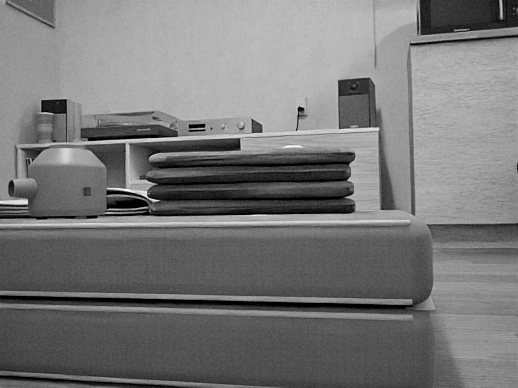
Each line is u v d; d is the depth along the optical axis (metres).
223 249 0.573
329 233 0.551
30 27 3.039
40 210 0.705
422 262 0.531
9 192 0.703
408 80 2.712
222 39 3.086
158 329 0.587
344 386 0.543
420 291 0.531
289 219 0.574
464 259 1.881
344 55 2.926
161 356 0.585
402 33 2.860
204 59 3.107
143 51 3.195
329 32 2.948
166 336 0.585
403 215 0.588
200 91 3.106
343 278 0.544
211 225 0.581
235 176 0.797
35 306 0.626
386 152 2.859
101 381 0.605
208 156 0.797
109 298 0.641
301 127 2.966
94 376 0.607
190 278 0.581
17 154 2.905
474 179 2.294
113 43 3.241
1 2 2.815
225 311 0.575
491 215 2.274
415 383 0.526
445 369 0.640
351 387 0.541
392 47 2.869
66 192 0.704
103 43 3.256
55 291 0.622
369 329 0.538
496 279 1.379
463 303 1.058
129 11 3.224
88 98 3.267
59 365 0.613
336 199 0.795
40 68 3.116
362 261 0.540
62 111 2.966
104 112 3.211
